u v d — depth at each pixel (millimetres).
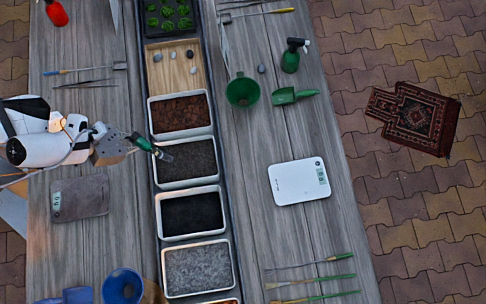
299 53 1682
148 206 1558
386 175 2562
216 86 1727
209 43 1797
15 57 2841
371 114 2692
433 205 2500
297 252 1502
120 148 1263
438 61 2832
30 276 1474
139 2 1863
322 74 1746
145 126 1631
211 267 1397
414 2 2995
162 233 1467
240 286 1456
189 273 1388
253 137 1651
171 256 1411
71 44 1795
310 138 1650
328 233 1525
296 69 1737
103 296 1364
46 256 1497
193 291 1373
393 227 2455
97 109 1692
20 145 1061
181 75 1735
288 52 1664
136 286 1416
